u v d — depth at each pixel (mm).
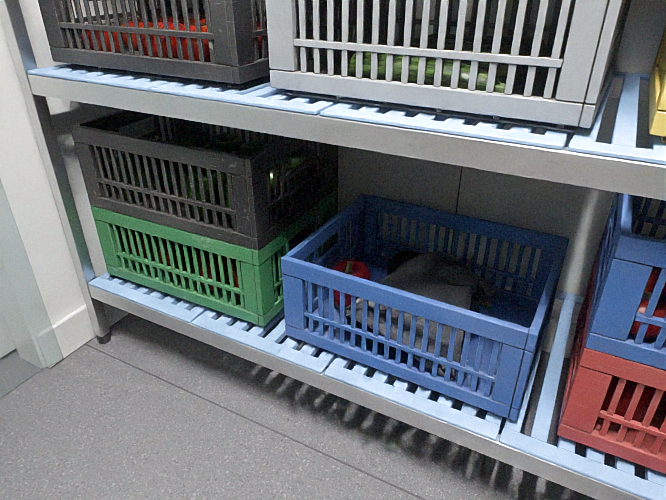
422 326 806
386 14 861
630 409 645
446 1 539
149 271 1084
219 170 804
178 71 752
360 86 625
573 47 497
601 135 895
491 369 719
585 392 661
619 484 657
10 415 980
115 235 1017
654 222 799
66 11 869
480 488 840
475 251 973
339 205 1234
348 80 630
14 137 921
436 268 936
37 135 923
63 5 813
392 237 1201
